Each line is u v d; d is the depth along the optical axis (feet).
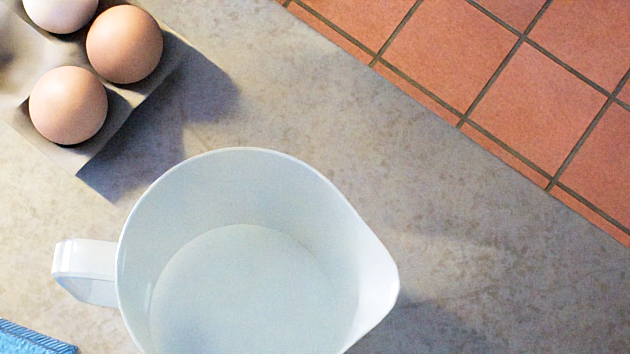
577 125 5.563
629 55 5.667
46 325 2.264
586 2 5.725
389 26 5.638
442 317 2.311
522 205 2.378
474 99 5.568
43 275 2.288
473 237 2.355
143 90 2.309
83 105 2.170
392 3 5.669
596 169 5.514
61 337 2.260
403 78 5.575
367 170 2.378
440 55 5.615
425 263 2.336
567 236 2.367
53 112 2.173
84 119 2.188
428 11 5.669
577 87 5.612
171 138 2.372
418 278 2.328
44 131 2.227
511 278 2.338
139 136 2.369
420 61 5.601
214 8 2.448
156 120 2.380
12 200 2.322
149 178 2.349
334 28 5.620
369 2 5.663
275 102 2.404
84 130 2.212
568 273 2.348
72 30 2.314
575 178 5.497
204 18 2.441
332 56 2.436
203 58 2.419
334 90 2.418
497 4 5.697
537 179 5.485
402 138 2.400
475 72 5.603
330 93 2.415
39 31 2.326
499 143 5.520
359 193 2.365
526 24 5.679
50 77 2.187
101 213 2.325
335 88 2.419
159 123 2.379
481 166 2.394
